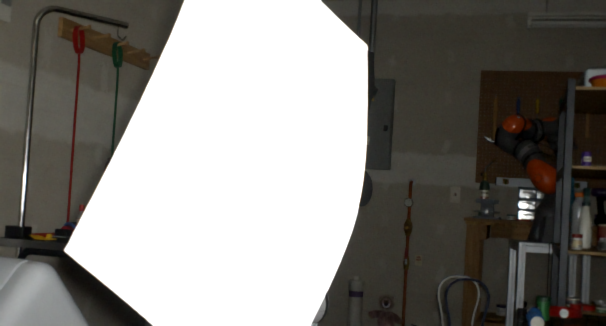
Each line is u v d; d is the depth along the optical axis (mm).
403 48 5875
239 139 584
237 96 585
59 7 2628
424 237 5755
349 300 5720
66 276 2953
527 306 5539
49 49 2781
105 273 633
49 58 2784
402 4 5896
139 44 3421
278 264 561
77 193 3000
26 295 1049
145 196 619
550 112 5547
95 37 3002
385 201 5845
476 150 5692
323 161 528
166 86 609
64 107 2888
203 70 597
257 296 571
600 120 5457
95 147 3110
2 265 1096
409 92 5845
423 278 5740
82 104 3004
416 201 5785
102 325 3227
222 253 589
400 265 5789
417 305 5740
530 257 5552
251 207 577
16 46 2601
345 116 490
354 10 5991
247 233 578
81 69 2986
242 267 580
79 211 3019
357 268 5872
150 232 617
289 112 554
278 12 551
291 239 554
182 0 3821
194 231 601
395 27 5900
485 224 5054
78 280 3035
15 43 2596
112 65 3207
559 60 5576
